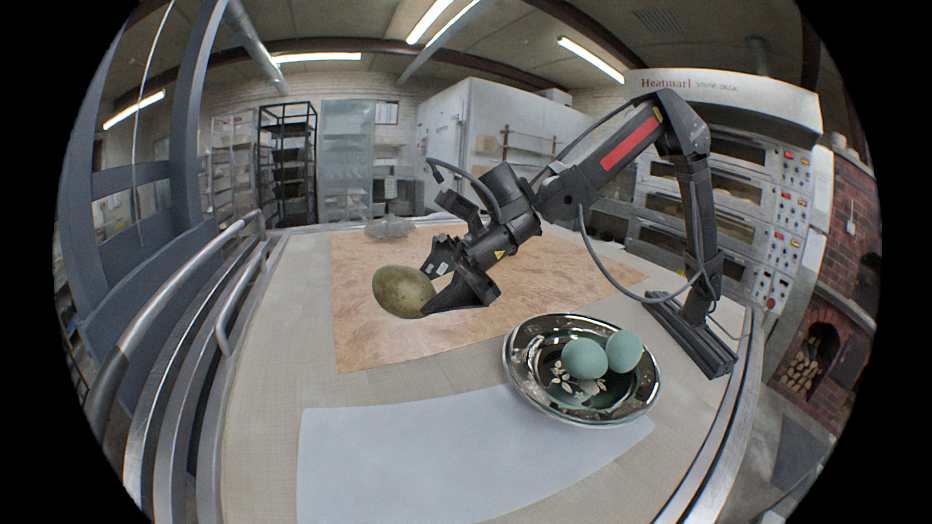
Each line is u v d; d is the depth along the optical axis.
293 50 2.067
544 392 0.279
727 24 0.658
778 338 0.868
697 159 0.296
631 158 0.296
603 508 0.141
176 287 0.213
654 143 0.342
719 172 1.316
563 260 0.812
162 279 0.237
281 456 0.167
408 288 0.318
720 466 0.119
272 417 0.210
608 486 0.166
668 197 1.807
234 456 0.136
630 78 1.547
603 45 1.937
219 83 2.367
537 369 0.350
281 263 0.624
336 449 0.198
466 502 0.164
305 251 0.726
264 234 0.759
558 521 0.138
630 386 0.293
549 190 0.322
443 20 2.164
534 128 3.465
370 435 0.227
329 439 0.208
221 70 1.966
